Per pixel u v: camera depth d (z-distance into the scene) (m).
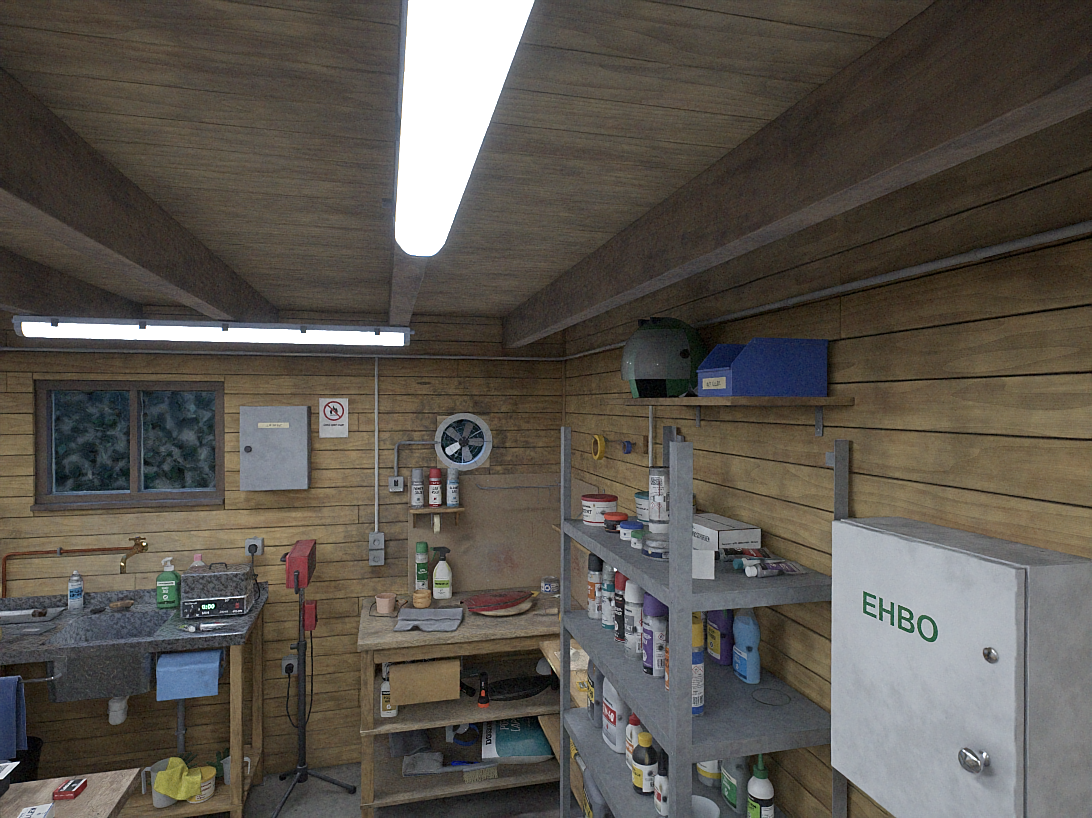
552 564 3.535
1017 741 0.849
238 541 3.157
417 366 3.353
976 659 0.902
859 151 0.858
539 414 3.516
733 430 1.813
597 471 2.972
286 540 3.210
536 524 3.510
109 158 1.222
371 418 3.302
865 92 0.848
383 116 1.039
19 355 2.925
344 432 3.266
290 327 2.320
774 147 1.045
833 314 1.408
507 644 2.854
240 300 2.346
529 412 3.519
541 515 3.516
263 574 3.186
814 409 1.471
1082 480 0.909
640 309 2.469
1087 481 0.903
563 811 2.088
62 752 2.988
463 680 3.200
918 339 1.185
